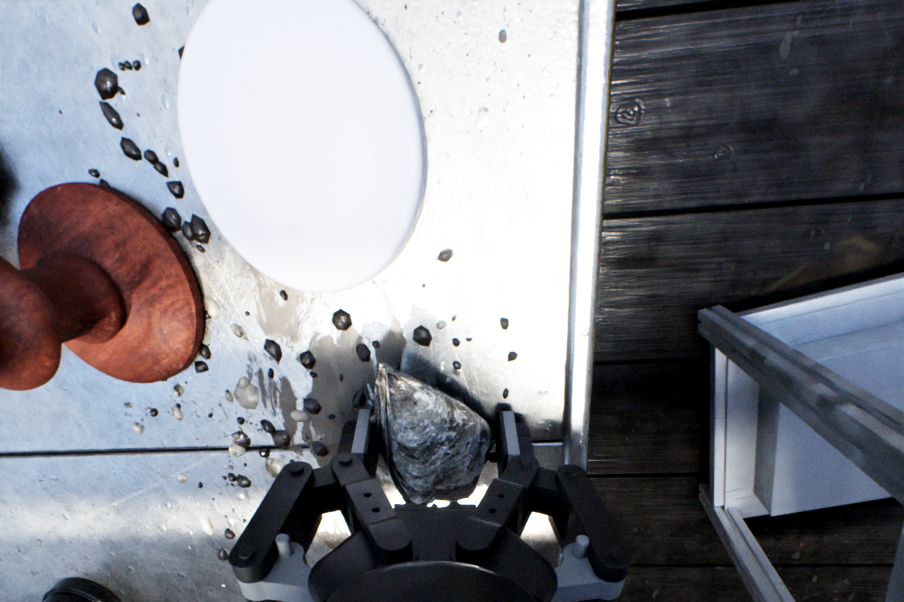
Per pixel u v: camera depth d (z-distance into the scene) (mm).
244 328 246
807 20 782
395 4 180
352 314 238
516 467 216
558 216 210
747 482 1046
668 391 1102
